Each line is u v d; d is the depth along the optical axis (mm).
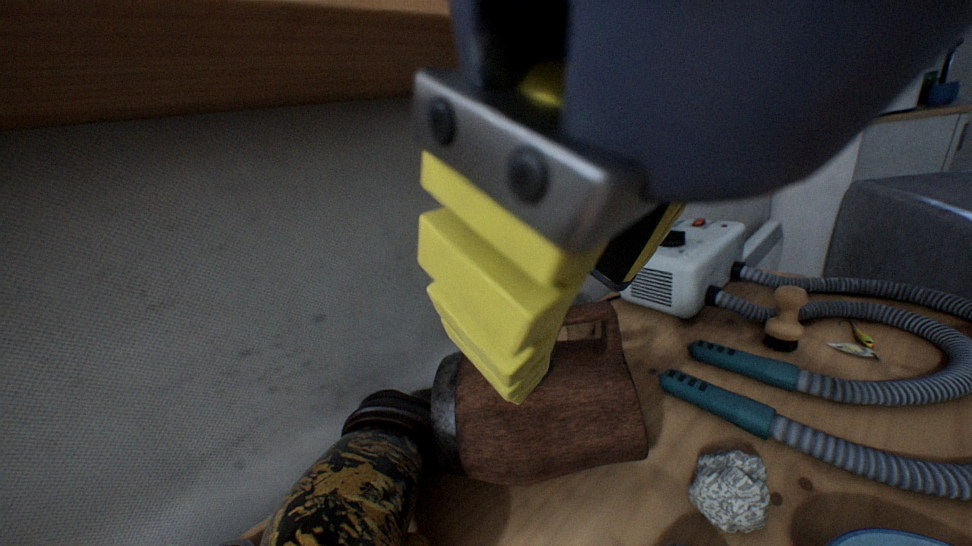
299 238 279
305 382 304
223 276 250
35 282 190
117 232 208
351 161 293
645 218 78
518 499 260
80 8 97
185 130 220
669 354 391
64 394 206
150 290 224
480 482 281
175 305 234
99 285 207
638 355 401
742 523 195
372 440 237
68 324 202
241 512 289
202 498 267
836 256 1062
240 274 256
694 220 563
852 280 421
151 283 224
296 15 130
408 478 216
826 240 1183
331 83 222
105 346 214
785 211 1258
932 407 258
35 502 206
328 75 206
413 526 255
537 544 226
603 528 228
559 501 252
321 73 199
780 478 234
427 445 278
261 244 262
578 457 223
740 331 403
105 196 202
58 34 106
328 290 302
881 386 264
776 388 310
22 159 178
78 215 196
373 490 189
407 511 193
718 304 433
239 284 257
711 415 298
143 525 245
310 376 306
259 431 286
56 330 199
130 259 215
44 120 170
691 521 220
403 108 313
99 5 98
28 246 185
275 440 296
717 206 898
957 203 826
